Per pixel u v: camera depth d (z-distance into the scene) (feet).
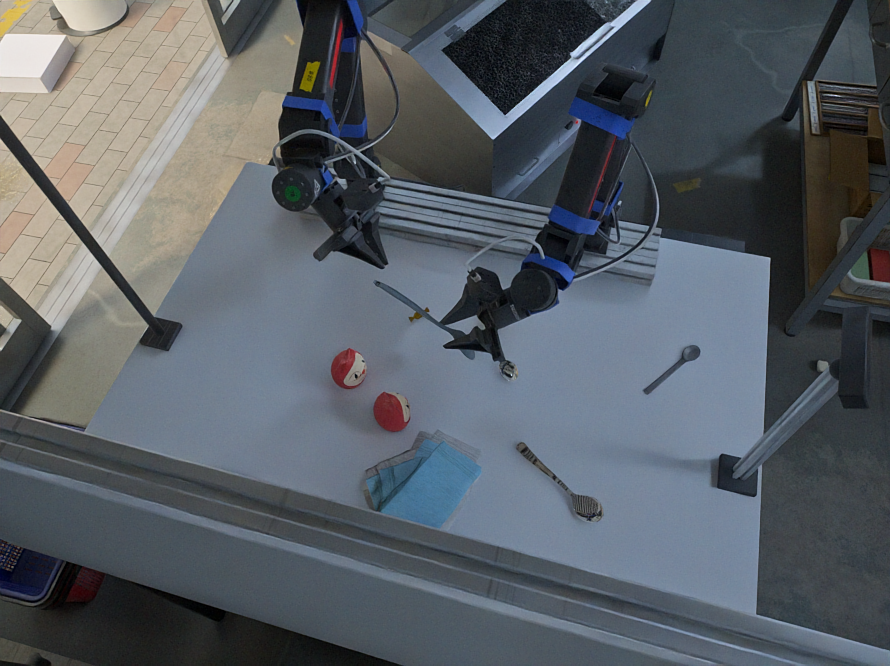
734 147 8.848
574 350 4.041
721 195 8.418
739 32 10.106
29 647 5.925
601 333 4.097
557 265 3.341
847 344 2.467
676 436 3.731
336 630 2.504
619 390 3.891
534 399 3.879
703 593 3.297
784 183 8.487
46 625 6.017
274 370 4.038
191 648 5.877
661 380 3.900
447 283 4.333
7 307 7.025
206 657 5.835
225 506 1.307
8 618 6.059
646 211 8.322
